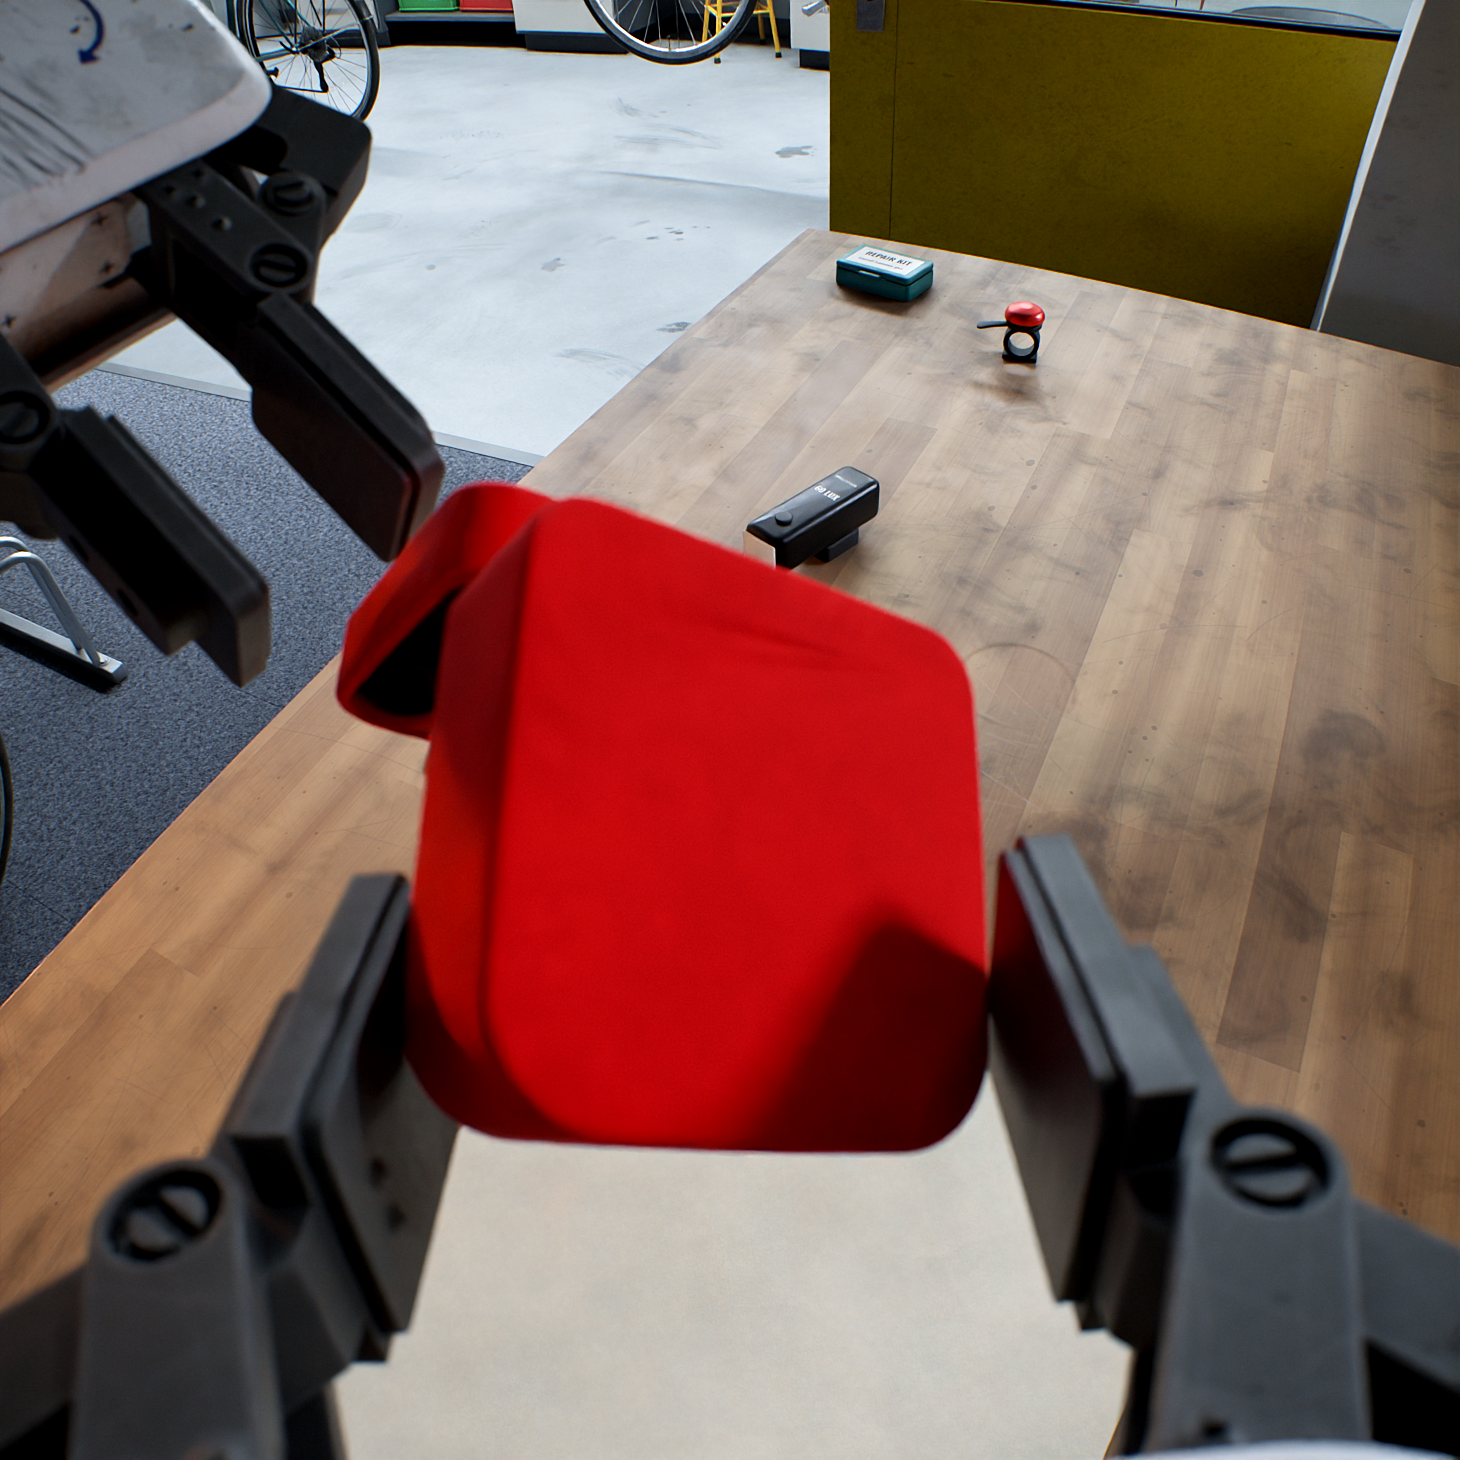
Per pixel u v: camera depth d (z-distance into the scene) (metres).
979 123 1.445
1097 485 0.770
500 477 2.236
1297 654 0.644
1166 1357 0.061
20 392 0.142
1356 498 0.753
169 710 1.820
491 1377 0.395
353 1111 0.088
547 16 4.618
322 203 0.176
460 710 0.108
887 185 1.565
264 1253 0.078
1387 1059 0.462
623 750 0.102
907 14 1.368
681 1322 0.408
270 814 0.597
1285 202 1.360
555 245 3.073
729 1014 0.101
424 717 0.146
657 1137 0.093
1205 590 0.688
